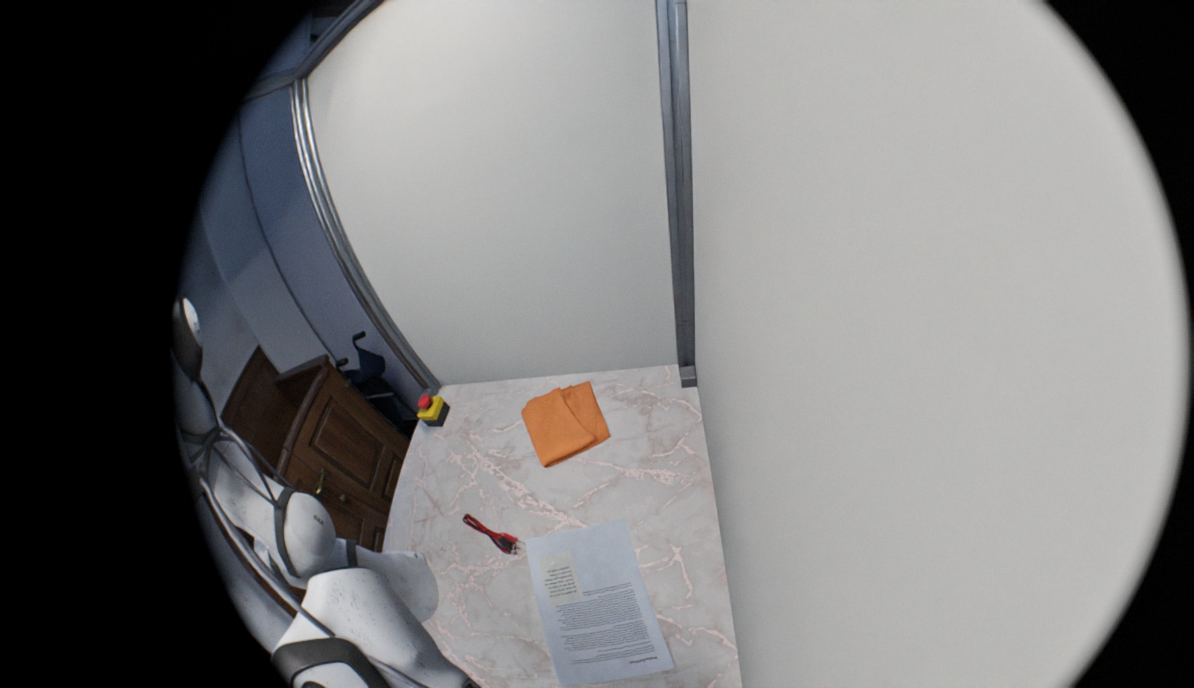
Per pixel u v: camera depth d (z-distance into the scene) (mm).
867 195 62
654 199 450
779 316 145
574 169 392
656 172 415
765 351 173
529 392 703
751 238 172
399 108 211
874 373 73
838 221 79
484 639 292
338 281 735
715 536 465
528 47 223
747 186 162
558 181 402
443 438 599
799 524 129
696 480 543
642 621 359
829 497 100
